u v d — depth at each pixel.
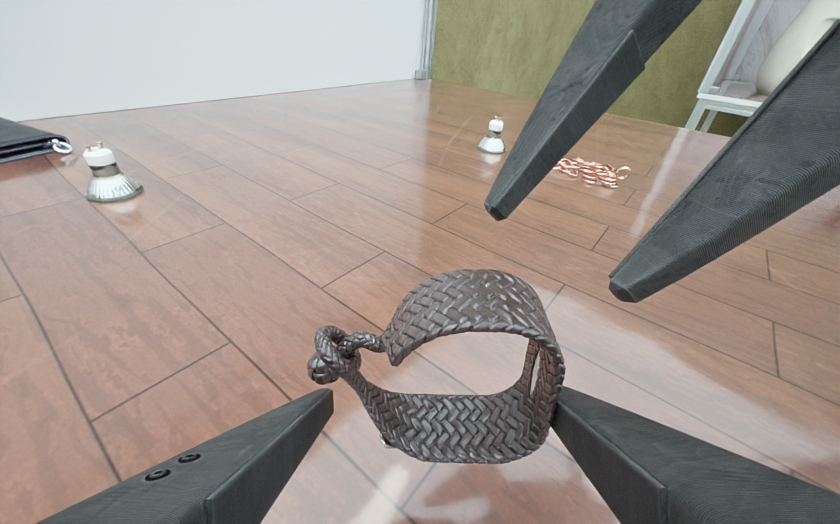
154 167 0.437
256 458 0.071
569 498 0.163
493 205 0.118
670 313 0.278
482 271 0.100
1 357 0.203
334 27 0.887
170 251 0.297
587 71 0.112
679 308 0.284
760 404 0.214
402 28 1.061
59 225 0.317
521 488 0.165
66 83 0.564
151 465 0.162
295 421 0.092
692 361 0.238
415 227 0.361
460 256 0.323
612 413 0.085
